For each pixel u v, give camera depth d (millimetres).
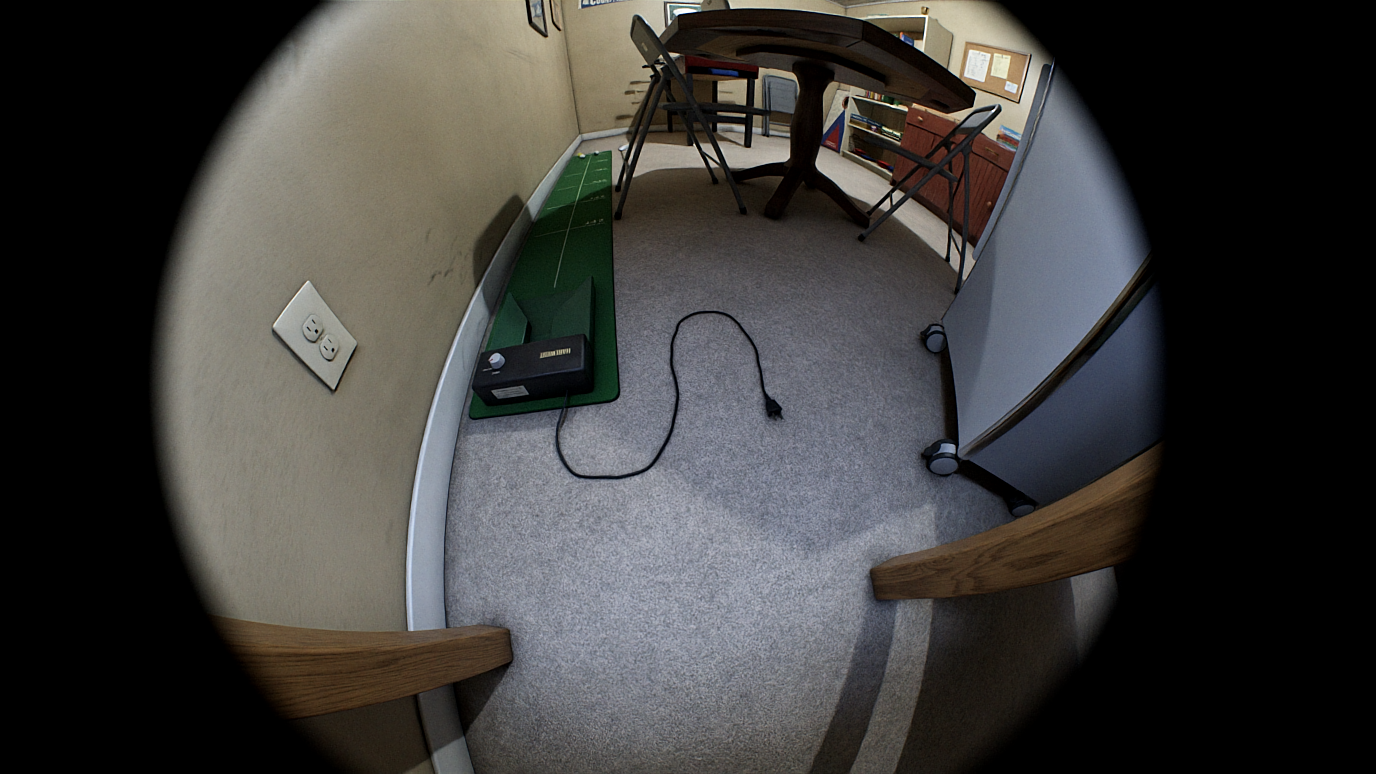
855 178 1625
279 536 95
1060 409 147
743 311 680
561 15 1187
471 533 407
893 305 699
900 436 469
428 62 242
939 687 155
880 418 497
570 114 1978
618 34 1537
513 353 533
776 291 724
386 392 340
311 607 95
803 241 894
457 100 411
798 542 387
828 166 1769
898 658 228
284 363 145
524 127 927
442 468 445
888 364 573
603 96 2170
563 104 1669
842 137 2230
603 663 293
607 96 2177
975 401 334
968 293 416
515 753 165
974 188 897
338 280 229
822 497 424
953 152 419
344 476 224
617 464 482
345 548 187
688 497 445
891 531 369
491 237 748
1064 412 142
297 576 97
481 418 540
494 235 768
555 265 836
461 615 317
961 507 357
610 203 1118
